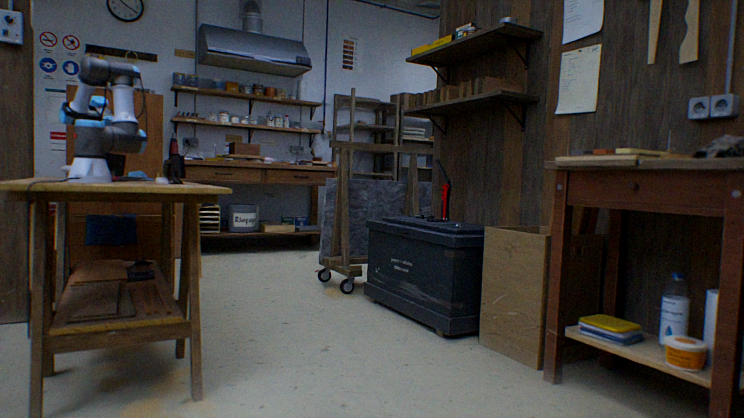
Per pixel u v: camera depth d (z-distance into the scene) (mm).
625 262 2003
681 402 1684
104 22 4274
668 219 1850
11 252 2224
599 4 2112
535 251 1929
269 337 2196
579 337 1750
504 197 2616
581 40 2194
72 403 1509
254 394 1619
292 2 5093
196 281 1623
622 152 1533
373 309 2739
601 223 2101
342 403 1578
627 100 1998
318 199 5401
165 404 1525
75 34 4175
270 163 4438
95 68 1607
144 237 2728
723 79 1686
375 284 2869
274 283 3306
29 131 2228
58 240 2108
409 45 5839
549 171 2350
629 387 1794
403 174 5930
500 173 2643
